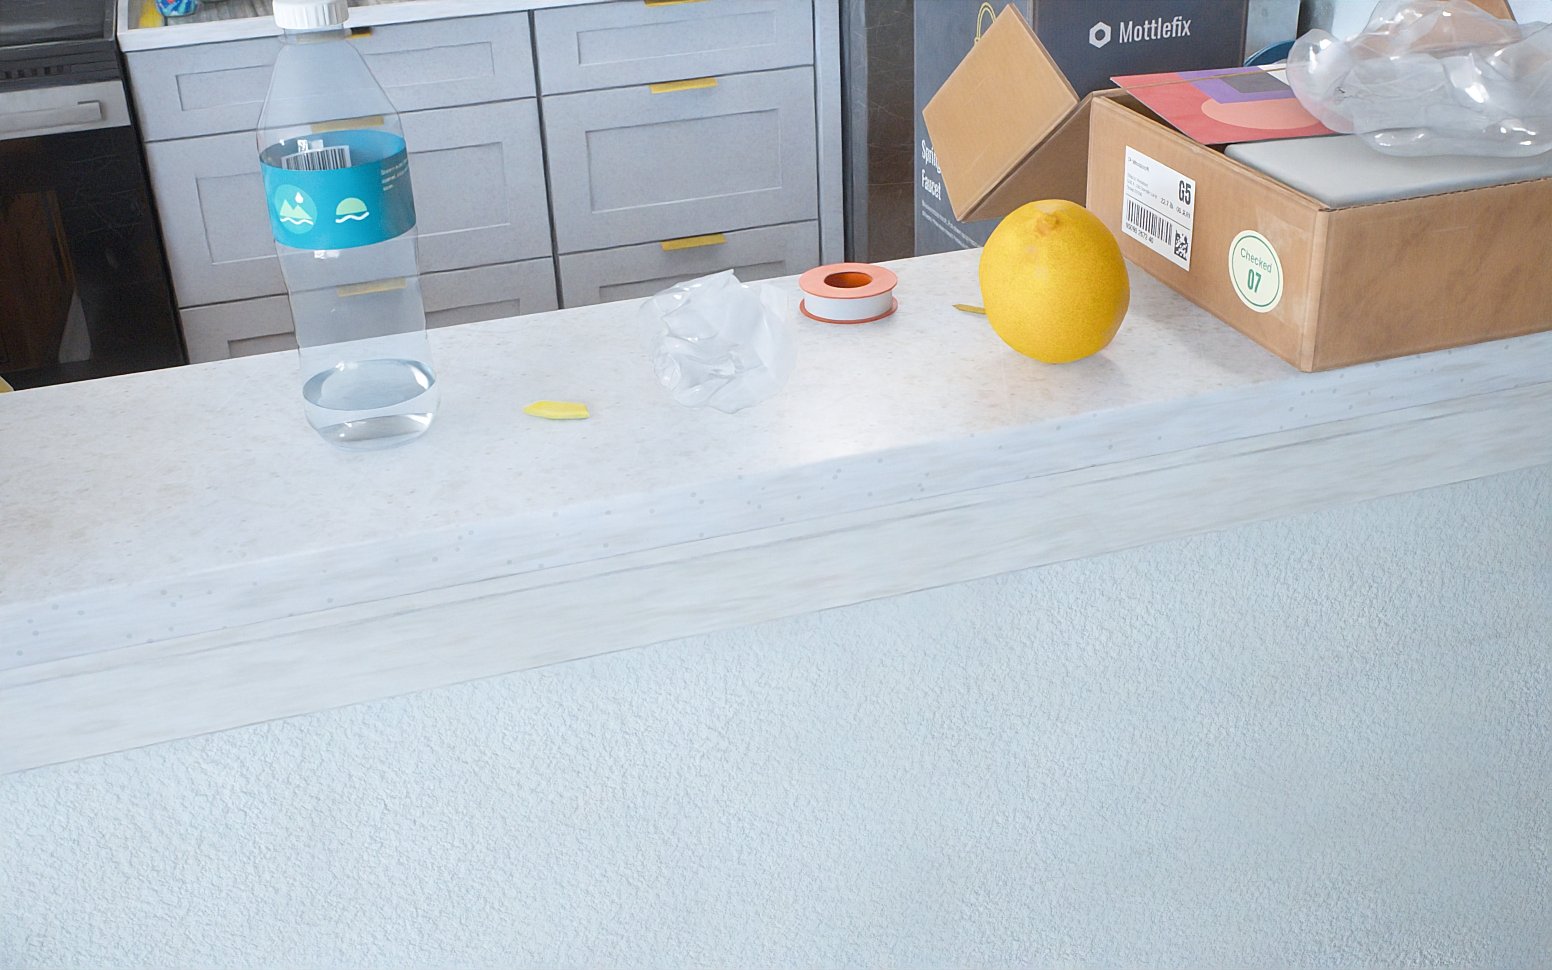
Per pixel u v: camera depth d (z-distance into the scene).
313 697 0.794
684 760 0.895
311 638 0.781
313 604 0.751
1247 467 0.904
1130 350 0.899
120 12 3.072
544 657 0.823
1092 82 1.392
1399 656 1.021
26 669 0.735
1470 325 0.880
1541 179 0.856
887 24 3.207
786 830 0.935
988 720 0.945
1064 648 0.940
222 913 0.849
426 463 0.813
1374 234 0.837
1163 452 0.857
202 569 0.731
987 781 0.964
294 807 0.836
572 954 0.926
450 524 0.758
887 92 3.264
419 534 0.753
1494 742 1.078
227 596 0.738
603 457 0.811
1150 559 0.932
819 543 0.843
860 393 0.865
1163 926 1.058
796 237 3.473
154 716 0.774
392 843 0.862
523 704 0.850
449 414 0.862
